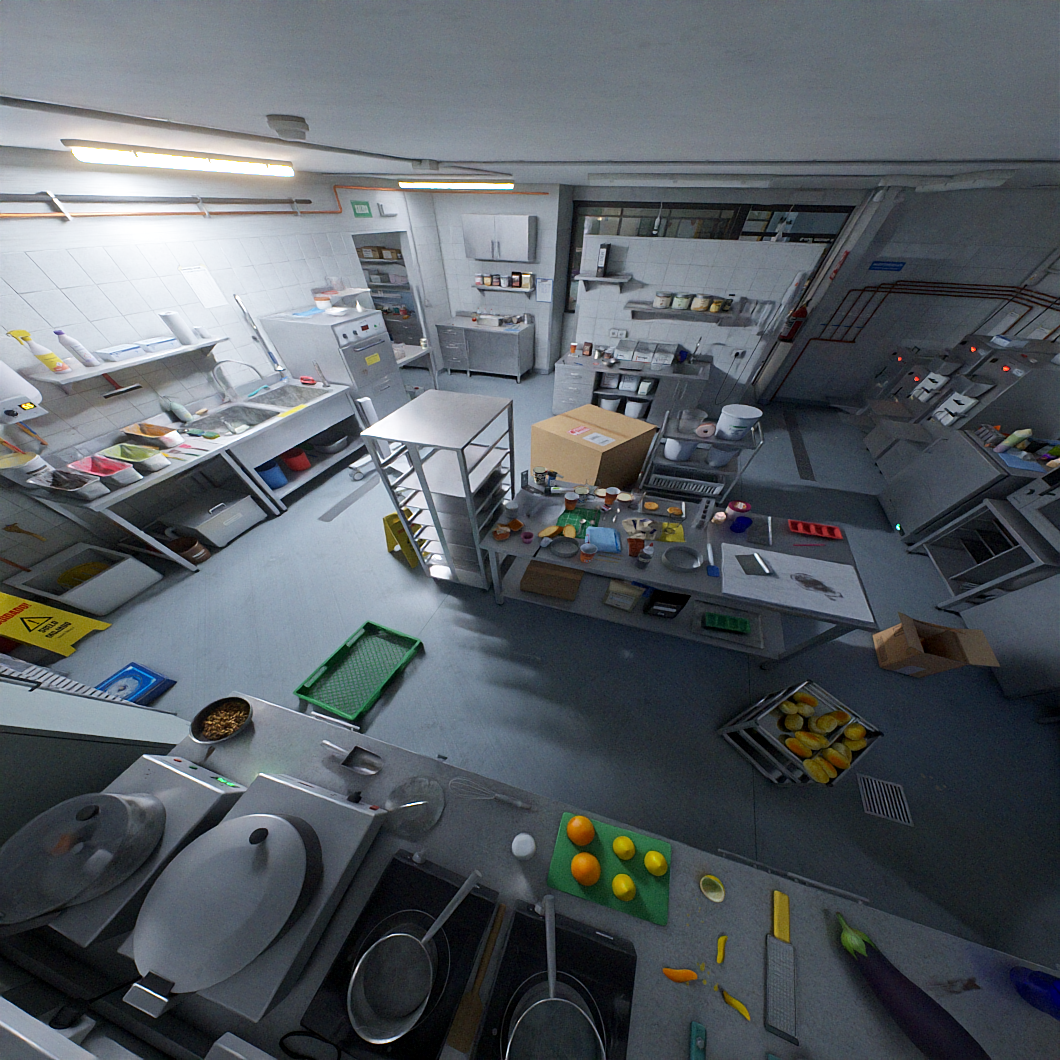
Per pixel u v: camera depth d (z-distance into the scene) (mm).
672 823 1709
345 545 3048
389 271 5526
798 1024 809
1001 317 3920
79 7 466
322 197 3403
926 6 423
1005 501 2534
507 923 915
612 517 2111
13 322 2069
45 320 2171
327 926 906
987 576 2555
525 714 2063
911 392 3808
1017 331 3671
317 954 872
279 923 746
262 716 1271
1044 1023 815
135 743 1157
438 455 2127
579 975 818
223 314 2984
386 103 897
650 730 2011
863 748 1625
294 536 3119
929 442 3256
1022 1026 811
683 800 1776
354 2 441
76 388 2374
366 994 791
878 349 4612
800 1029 804
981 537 2643
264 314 3270
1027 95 733
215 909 753
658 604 2183
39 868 768
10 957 827
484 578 2451
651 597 2182
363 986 798
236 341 3136
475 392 5543
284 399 3567
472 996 826
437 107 925
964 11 432
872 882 1570
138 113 1065
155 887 782
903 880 1576
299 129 1079
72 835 857
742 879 982
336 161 2298
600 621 2531
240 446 2790
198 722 1214
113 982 834
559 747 1940
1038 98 751
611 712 2079
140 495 2873
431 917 881
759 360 4096
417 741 1951
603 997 796
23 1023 452
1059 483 2163
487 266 5106
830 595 1687
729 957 879
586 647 2381
